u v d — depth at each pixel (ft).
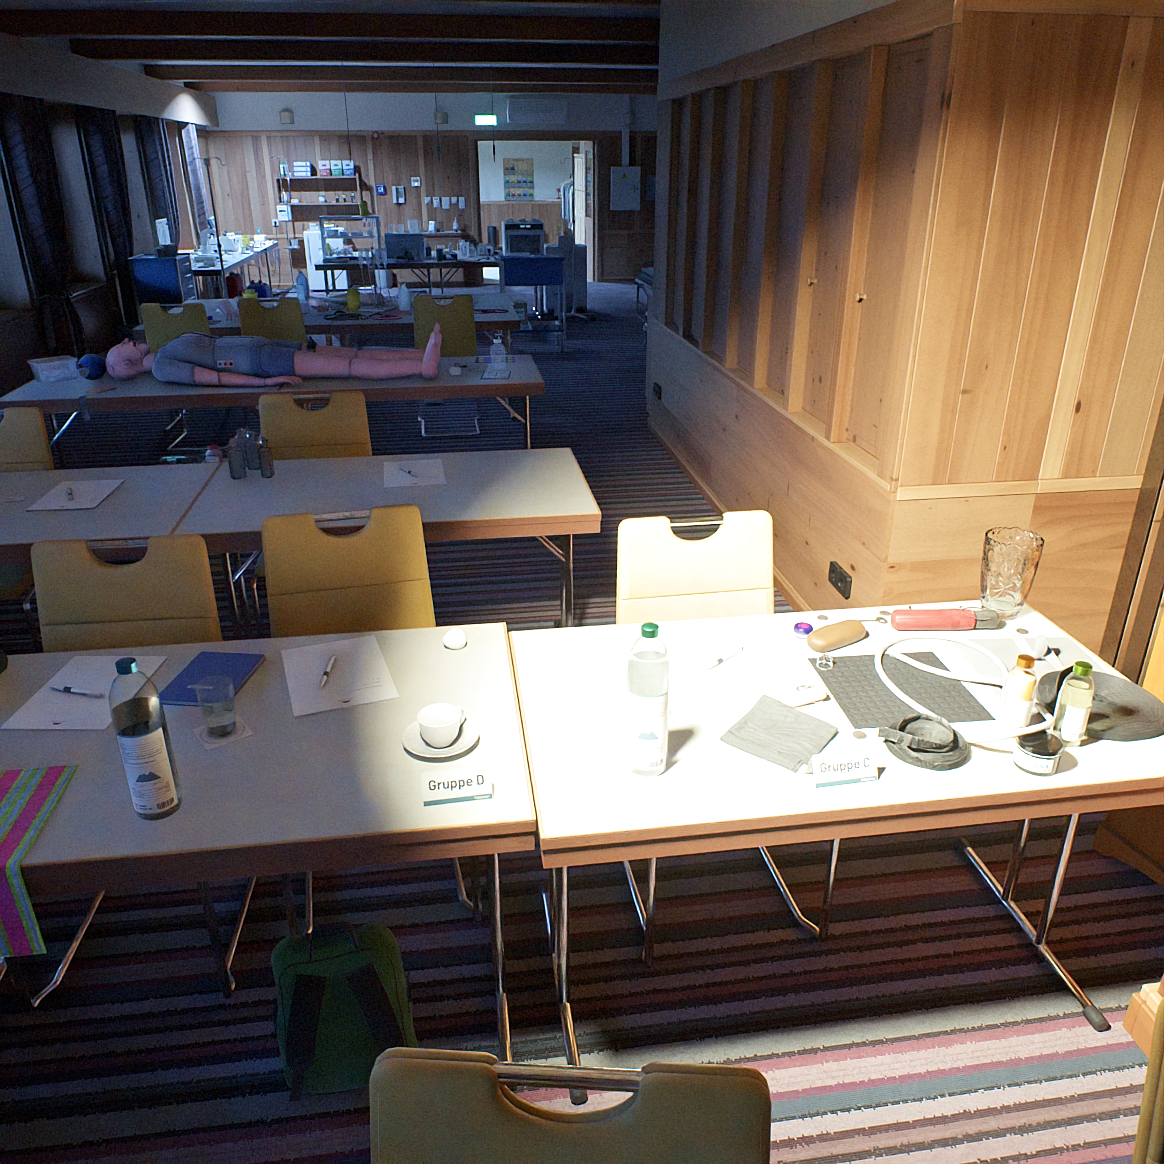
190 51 28.080
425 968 7.319
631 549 7.510
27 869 4.849
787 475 13.205
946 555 10.499
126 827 5.116
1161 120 8.880
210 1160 5.890
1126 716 6.005
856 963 7.358
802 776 5.543
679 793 5.396
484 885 8.164
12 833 5.054
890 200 10.045
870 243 10.607
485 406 24.175
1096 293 9.496
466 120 45.247
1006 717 5.840
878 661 6.710
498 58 29.357
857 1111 6.200
